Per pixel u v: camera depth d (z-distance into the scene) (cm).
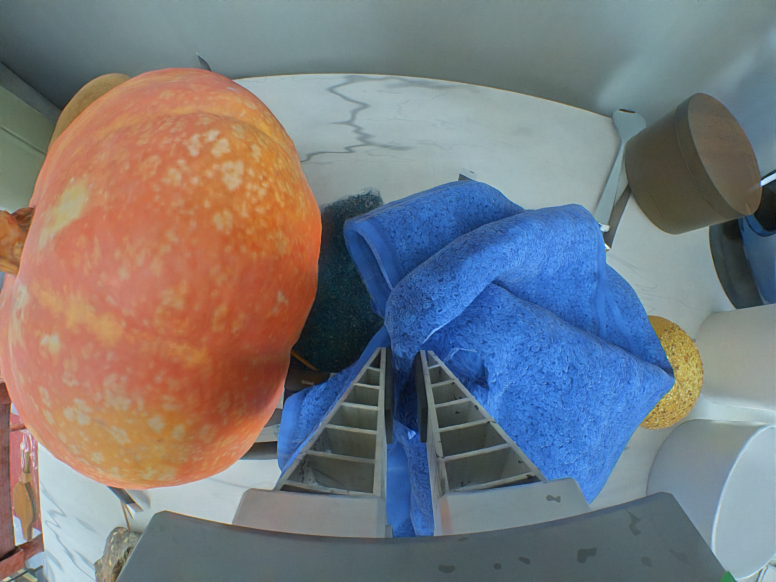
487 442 7.6
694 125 12.2
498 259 10.7
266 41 19.8
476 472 6.7
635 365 11.1
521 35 17.6
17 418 89.1
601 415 10.6
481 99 19.9
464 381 10.2
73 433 5.1
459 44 19.5
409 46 20.3
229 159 6.4
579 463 10.1
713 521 9.7
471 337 10.2
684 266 18.1
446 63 21.6
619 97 20.7
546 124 19.7
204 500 15.6
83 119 6.2
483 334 10.2
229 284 6.4
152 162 5.3
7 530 28.4
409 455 10.5
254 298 7.1
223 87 7.5
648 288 17.8
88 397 5.0
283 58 21.8
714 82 15.3
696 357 13.6
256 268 6.9
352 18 17.9
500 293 11.3
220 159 6.2
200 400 6.4
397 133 19.3
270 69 22.9
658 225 17.9
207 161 6.0
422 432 8.7
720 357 14.6
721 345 14.7
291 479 6.1
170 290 5.5
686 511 11.6
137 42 17.6
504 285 13.4
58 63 17.3
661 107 20.0
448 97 19.9
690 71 15.4
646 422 14.3
